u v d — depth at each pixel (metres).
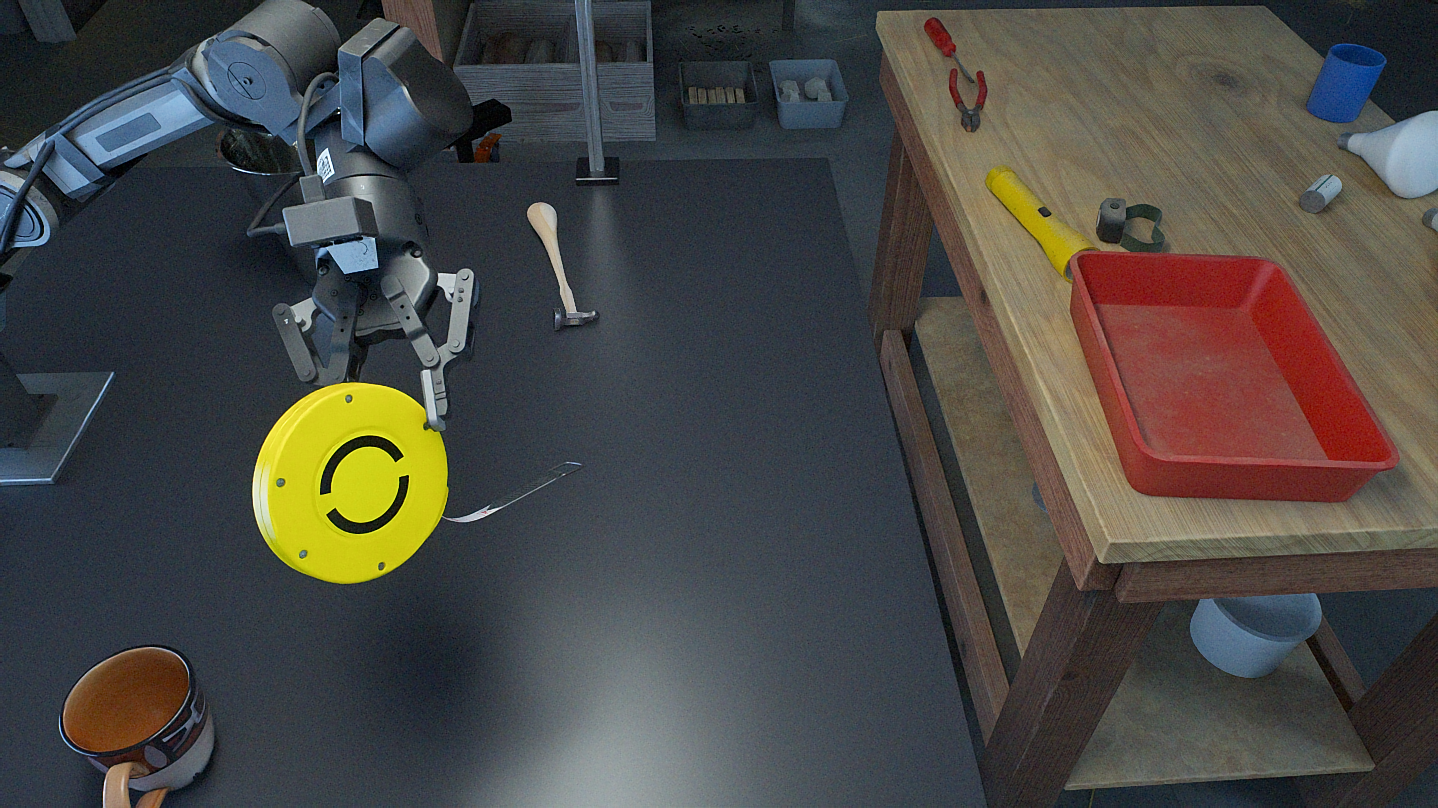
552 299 1.216
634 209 1.361
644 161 1.452
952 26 1.812
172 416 1.062
